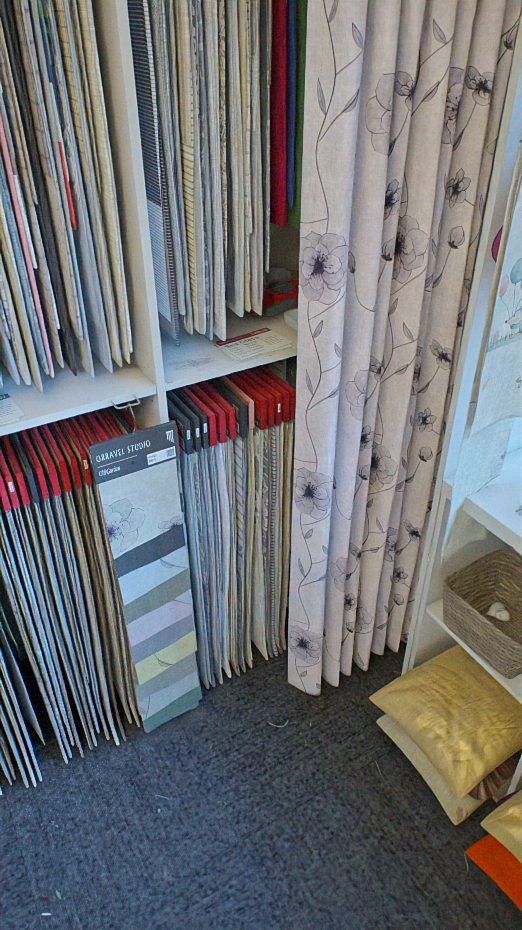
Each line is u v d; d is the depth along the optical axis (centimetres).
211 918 156.4
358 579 184.9
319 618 183.0
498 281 120.4
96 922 155.9
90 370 134.1
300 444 156.0
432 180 127.0
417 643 189.0
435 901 159.2
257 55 120.2
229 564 186.3
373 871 164.7
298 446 156.8
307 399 148.0
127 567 154.6
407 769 186.3
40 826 173.9
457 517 154.4
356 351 141.3
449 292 146.8
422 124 123.6
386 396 157.7
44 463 145.3
